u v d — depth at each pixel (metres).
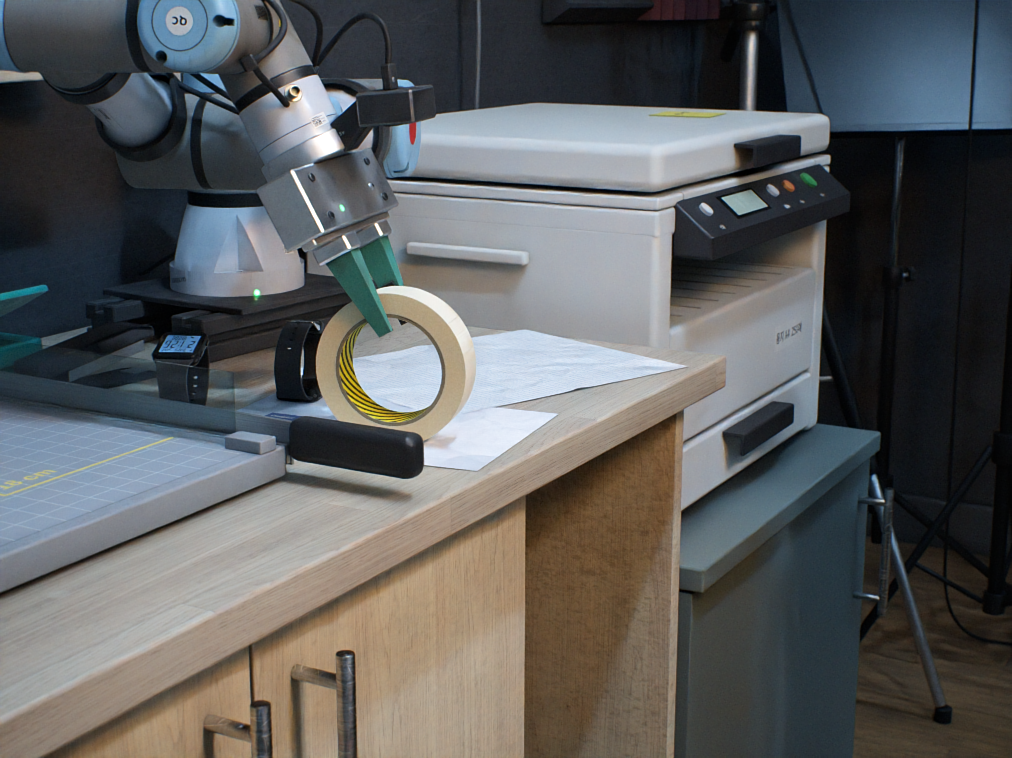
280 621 0.908
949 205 3.180
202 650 0.849
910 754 2.407
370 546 0.982
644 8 2.549
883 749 2.423
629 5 2.492
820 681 1.991
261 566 0.924
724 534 1.663
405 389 1.338
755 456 1.861
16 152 1.493
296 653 0.994
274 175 1.133
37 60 1.067
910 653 2.780
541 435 1.203
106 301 1.507
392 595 1.085
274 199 1.100
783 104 3.274
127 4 1.042
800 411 1.986
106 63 1.062
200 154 1.247
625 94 2.620
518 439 1.189
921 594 3.056
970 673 2.697
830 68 2.794
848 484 1.999
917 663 2.738
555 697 1.616
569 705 1.610
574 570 1.576
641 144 1.554
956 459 3.273
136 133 1.207
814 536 1.900
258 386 1.352
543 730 1.631
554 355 1.468
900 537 3.352
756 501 1.772
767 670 1.804
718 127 1.755
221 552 0.948
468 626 1.183
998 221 3.139
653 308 1.571
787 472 1.881
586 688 1.596
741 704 1.739
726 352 1.748
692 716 1.612
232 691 0.941
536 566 1.597
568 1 2.323
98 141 1.584
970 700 2.593
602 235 1.582
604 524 1.549
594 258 1.591
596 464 1.541
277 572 0.915
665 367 1.422
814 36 2.792
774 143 1.730
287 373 1.276
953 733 2.476
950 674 2.693
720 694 1.677
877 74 2.816
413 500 1.047
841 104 2.793
